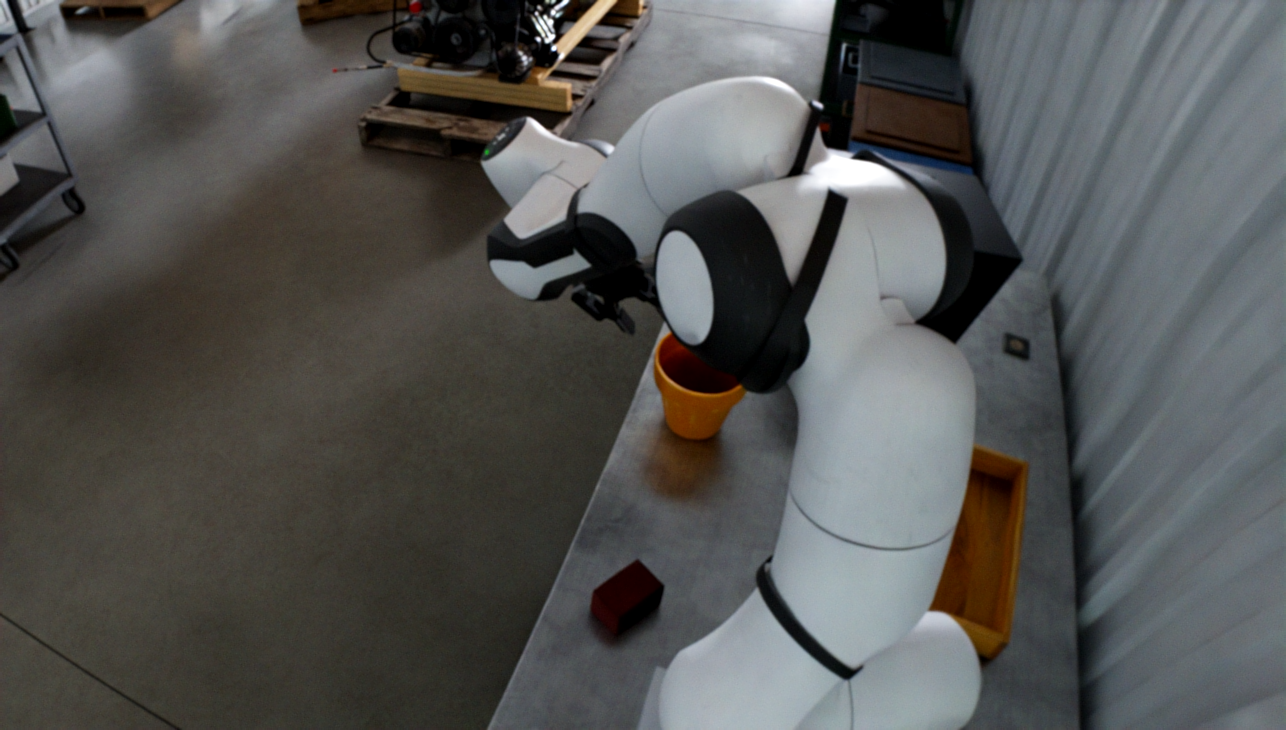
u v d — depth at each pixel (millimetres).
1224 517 668
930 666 498
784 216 427
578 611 995
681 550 1038
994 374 1175
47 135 4245
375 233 3163
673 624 964
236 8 5306
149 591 2108
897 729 493
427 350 2660
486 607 1978
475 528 2150
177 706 1861
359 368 2635
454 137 3398
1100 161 1177
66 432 2573
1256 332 687
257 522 2240
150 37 5134
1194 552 700
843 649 456
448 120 3485
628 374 2484
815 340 422
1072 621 865
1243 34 795
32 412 2659
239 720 1824
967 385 389
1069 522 965
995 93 2070
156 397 2644
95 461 2467
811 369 432
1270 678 571
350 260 3056
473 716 1779
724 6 4506
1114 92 1164
